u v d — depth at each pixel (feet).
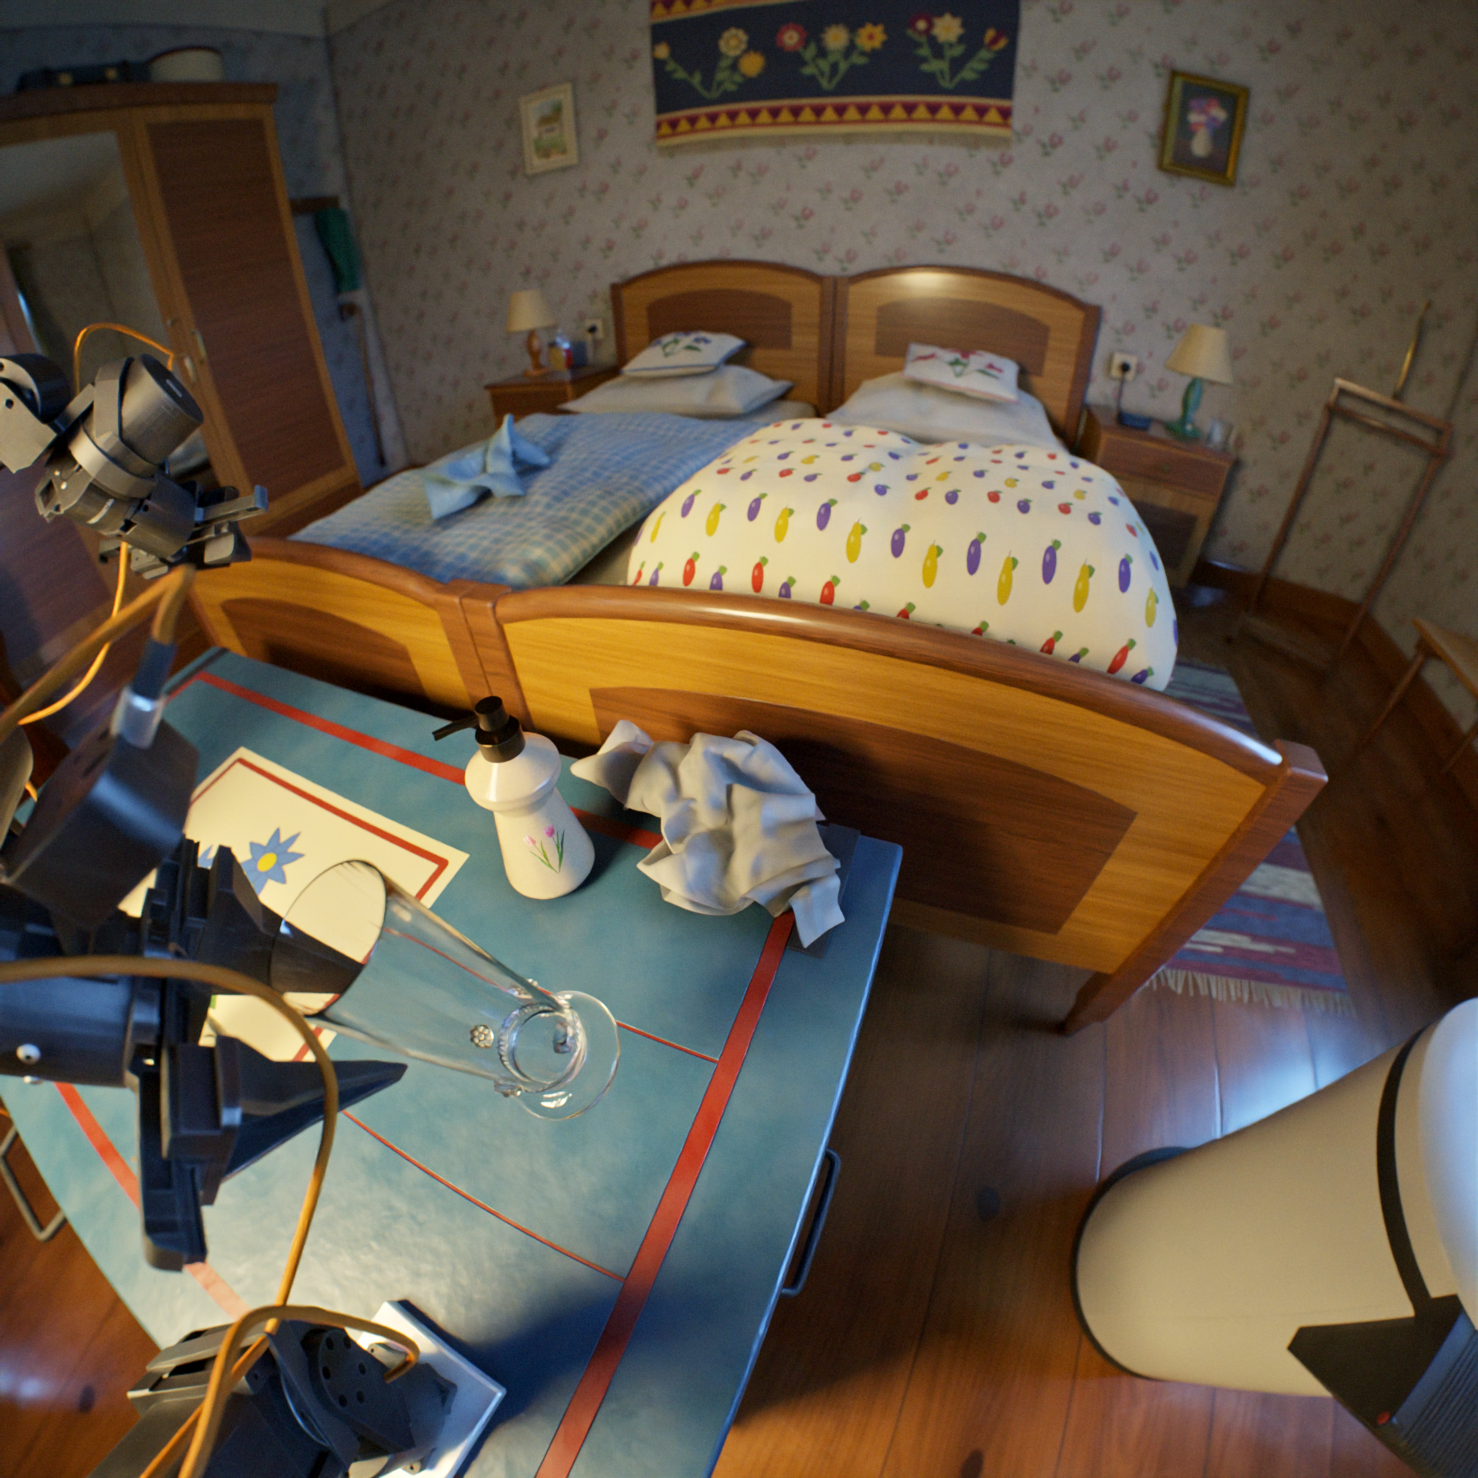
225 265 4.477
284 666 3.185
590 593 1.960
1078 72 3.767
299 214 6.180
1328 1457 0.917
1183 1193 1.481
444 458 4.677
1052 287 5.231
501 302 7.549
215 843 1.555
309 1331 0.468
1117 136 4.063
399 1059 1.122
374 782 1.780
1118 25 3.278
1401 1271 0.589
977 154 4.718
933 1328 1.781
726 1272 0.846
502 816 1.288
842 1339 1.778
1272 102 3.136
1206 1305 1.103
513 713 2.481
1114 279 5.056
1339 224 3.578
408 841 1.598
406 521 3.544
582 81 5.166
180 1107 0.334
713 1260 0.863
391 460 9.686
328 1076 0.470
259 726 2.007
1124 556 1.723
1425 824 3.533
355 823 1.644
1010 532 1.815
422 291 7.720
